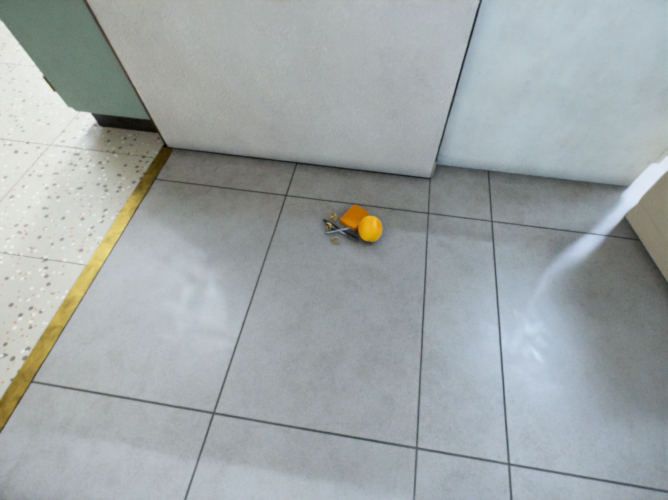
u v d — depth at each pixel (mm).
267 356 792
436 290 884
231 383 761
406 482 670
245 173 1088
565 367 787
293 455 691
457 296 876
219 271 906
